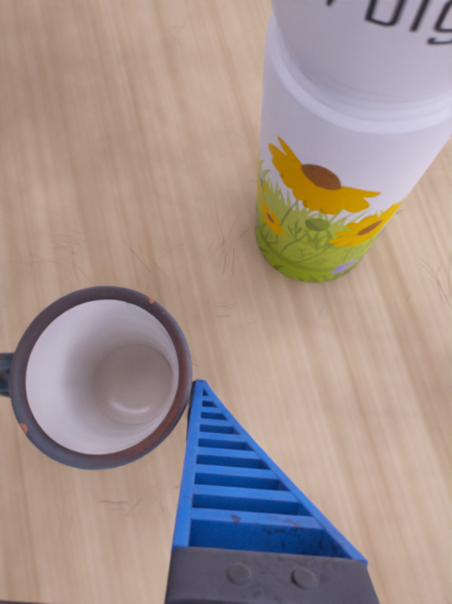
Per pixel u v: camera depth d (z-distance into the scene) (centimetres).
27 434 16.3
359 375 23.6
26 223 25.8
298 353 23.9
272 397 23.4
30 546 22.0
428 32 8.7
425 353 23.8
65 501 22.4
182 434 23.0
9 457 22.9
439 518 22.0
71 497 22.4
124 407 22.7
